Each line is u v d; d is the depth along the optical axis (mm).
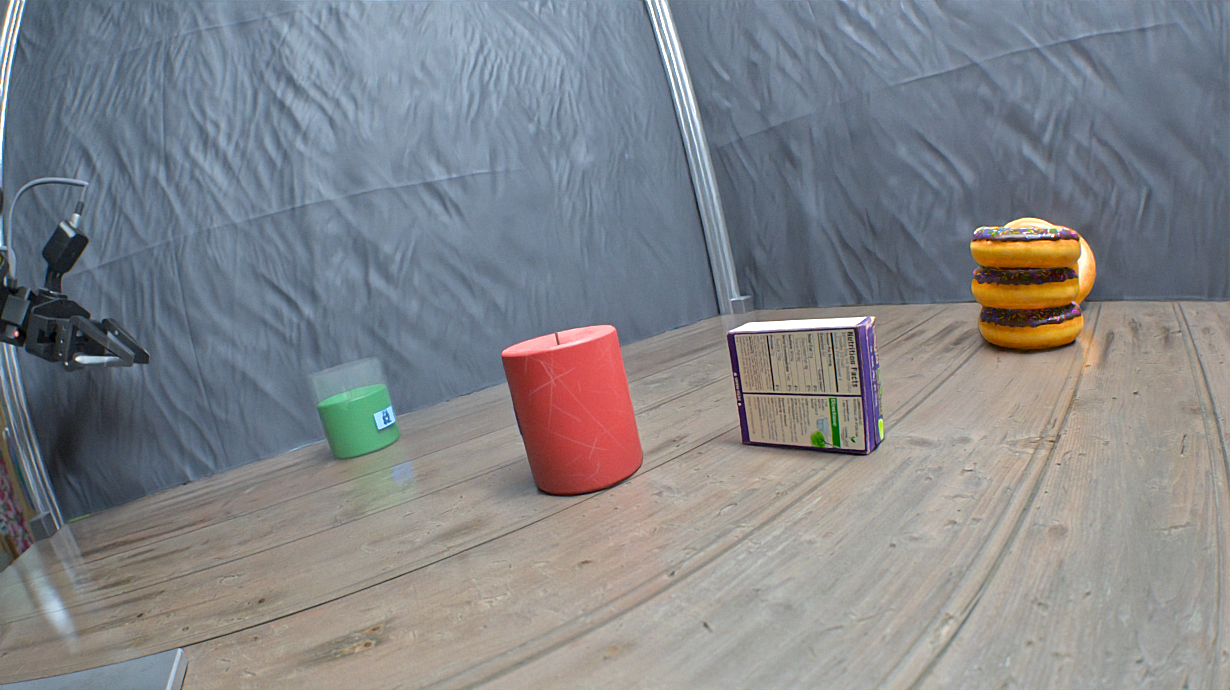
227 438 518
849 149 634
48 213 365
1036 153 406
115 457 434
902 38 499
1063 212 400
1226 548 67
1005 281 315
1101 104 313
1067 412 210
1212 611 55
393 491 359
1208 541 77
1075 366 261
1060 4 303
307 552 271
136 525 355
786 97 688
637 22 812
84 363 311
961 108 476
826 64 612
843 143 640
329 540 286
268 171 537
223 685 145
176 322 482
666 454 326
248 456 533
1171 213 280
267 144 532
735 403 396
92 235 411
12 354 337
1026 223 357
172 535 322
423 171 646
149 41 414
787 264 798
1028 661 90
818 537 192
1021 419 225
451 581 221
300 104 544
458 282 679
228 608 208
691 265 881
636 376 571
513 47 697
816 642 135
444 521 291
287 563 258
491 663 159
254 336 541
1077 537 124
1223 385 141
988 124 450
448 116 652
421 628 185
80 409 406
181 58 445
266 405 549
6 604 175
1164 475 121
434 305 664
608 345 293
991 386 282
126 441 446
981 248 327
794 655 133
